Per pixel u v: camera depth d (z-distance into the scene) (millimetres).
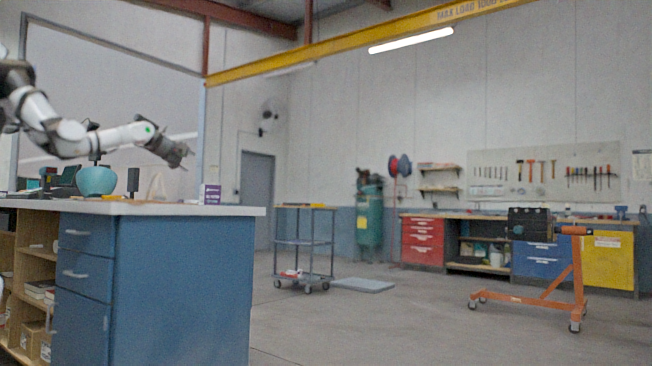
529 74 5942
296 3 7898
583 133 5475
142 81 13207
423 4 7081
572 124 5562
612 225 4607
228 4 7543
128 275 1431
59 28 5294
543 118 5790
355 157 7771
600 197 5290
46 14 5156
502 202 6062
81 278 1552
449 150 6622
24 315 2153
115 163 14034
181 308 1601
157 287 1519
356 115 7819
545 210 3492
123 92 13994
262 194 8362
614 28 5333
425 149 6885
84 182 1856
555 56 5745
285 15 8524
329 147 8182
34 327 2036
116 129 1412
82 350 1506
